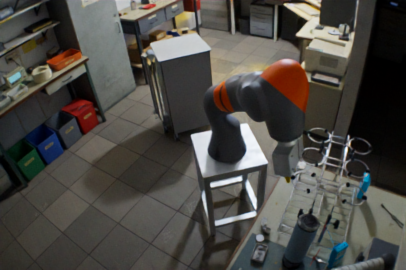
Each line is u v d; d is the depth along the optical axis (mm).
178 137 2802
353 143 2617
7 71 2530
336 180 1352
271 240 1150
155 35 3861
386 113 2917
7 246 1995
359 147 2568
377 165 2374
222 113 1495
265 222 1190
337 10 2800
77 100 3100
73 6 2506
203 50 2368
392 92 3219
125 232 2102
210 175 1611
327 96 2381
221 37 4772
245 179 2247
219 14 4837
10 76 2357
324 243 1107
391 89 3270
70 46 2828
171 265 1877
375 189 1278
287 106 668
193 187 2396
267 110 677
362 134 2699
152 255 1944
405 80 3418
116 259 1928
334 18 2874
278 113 681
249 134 1846
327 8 2851
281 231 1177
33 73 2387
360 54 1964
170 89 2490
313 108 2532
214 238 2017
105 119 3197
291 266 1007
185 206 2254
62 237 2079
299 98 669
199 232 2065
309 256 1072
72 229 2136
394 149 2495
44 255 1949
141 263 1898
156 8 3413
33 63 2772
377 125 2780
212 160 1698
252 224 1218
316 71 2450
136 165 2643
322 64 2397
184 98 2593
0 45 2191
